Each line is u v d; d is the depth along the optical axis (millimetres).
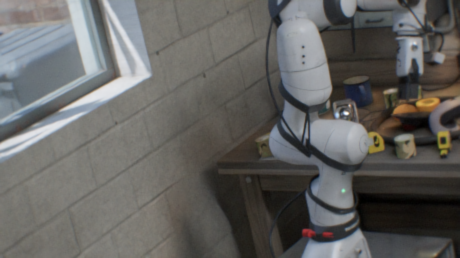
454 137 2807
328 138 2428
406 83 2889
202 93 3146
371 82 3436
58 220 2628
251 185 3106
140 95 2904
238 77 3307
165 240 2989
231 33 3277
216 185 3201
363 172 2821
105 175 2779
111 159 2800
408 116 2922
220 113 3223
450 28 3220
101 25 2964
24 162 2532
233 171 3055
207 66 3169
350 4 2404
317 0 2407
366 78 3290
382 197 3608
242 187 3126
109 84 2960
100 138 2764
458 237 3507
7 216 2482
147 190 2924
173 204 3022
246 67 3345
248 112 3352
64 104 2836
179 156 3048
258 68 3403
